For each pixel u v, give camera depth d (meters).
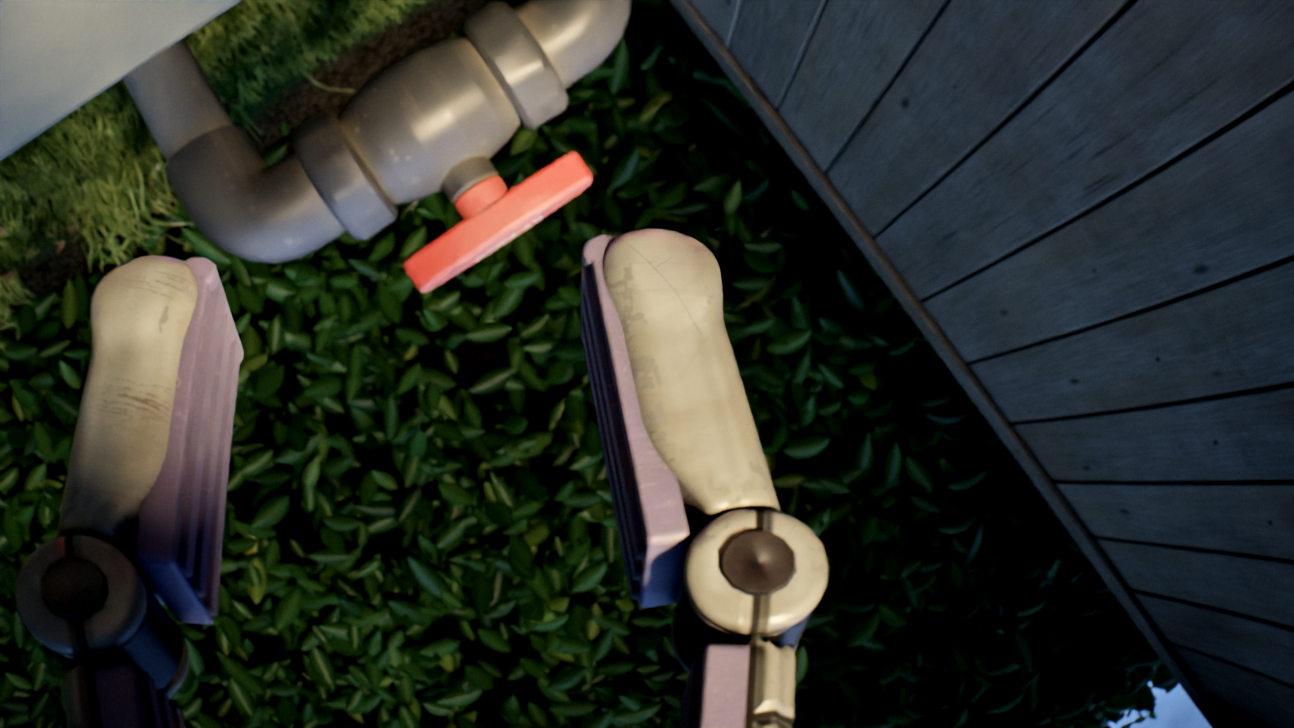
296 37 2.114
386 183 0.692
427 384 2.263
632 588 0.097
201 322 0.109
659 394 0.102
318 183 0.677
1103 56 0.875
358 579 2.142
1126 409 1.186
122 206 2.113
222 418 0.111
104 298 0.109
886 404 2.195
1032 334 1.326
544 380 2.287
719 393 0.103
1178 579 1.275
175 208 2.389
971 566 2.073
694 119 2.502
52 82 0.314
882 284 2.293
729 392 0.103
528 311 2.368
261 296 2.279
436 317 2.264
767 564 0.087
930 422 2.181
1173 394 1.051
